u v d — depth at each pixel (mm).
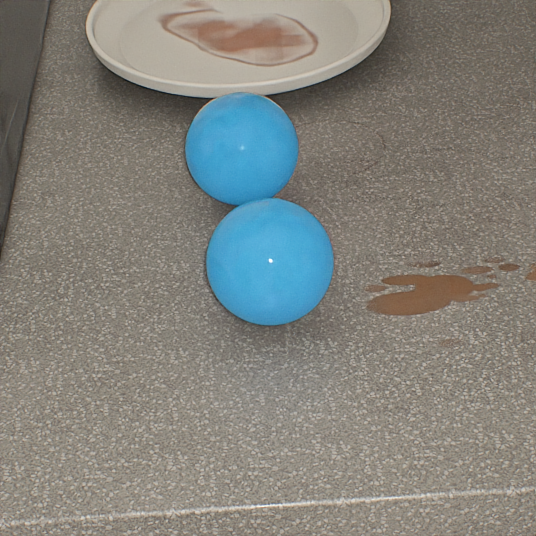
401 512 619
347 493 617
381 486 619
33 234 793
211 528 620
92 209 810
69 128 887
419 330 706
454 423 649
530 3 996
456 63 930
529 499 617
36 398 679
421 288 733
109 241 783
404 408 660
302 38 957
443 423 650
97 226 796
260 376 683
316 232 687
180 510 614
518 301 721
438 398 664
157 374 689
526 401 659
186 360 696
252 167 764
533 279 734
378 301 726
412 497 614
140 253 772
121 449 647
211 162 767
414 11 995
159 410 667
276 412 662
